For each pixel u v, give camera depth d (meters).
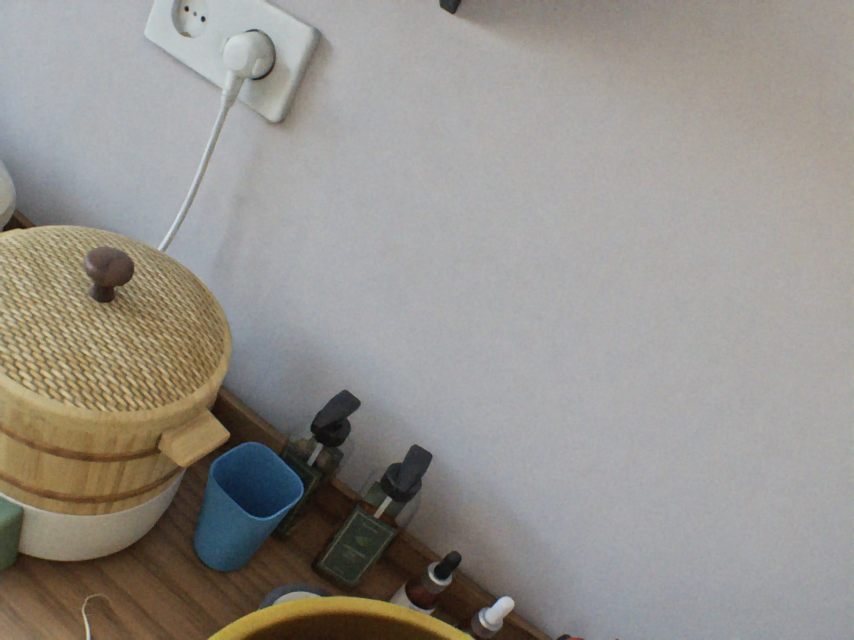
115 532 0.513
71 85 0.662
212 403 0.524
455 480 0.613
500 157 0.504
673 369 0.497
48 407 0.415
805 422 0.465
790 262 0.438
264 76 0.562
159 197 0.656
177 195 0.645
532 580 0.613
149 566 0.564
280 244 0.612
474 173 0.516
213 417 0.493
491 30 0.476
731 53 0.414
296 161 0.578
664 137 0.450
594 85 0.459
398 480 0.537
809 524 0.485
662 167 0.457
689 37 0.422
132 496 0.492
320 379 0.641
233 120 0.592
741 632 0.538
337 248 0.588
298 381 0.653
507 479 0.589
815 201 0.419
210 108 0.598
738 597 0.529
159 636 0.521
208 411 0.494
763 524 0.502
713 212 0.451
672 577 0.550
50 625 0.487
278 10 0.531
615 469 0.543
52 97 0.679
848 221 0.413
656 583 0.559
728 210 0.446
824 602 0.497
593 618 0.598
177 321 0.505
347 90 0.538
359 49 0.523
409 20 0.499
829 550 0.483
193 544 0.599
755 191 0.435
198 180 0.596
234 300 0.655
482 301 0.547
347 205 0.571
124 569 0.551
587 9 0.444
